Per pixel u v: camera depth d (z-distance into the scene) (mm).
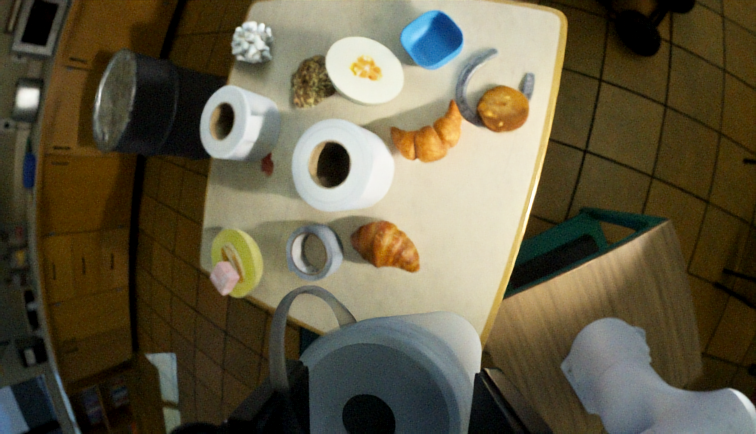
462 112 524
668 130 931
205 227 784
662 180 964
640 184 1003
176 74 1144
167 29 1774
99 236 1802
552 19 453
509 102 483
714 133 838
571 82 1067
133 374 2552
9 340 1399
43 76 1214
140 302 2269
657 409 257
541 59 471
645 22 756
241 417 53
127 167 1890
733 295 761
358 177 496
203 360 1986
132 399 2539
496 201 524
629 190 1023
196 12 1788
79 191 1571
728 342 839
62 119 1306
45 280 1415
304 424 83
